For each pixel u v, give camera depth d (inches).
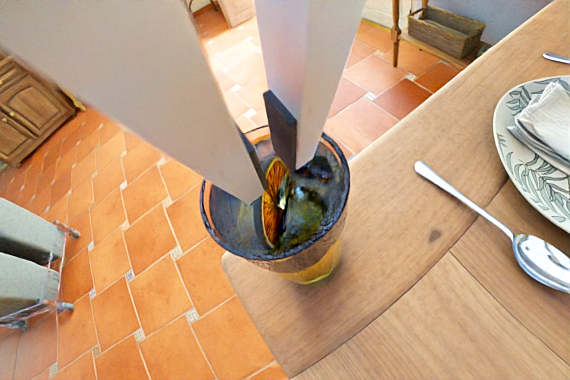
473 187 10.19
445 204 10.25
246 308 10.39
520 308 7.28
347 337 8.72
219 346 36.78
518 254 8.00
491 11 40.10
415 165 11.47
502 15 38.99
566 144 8.80
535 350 6.61
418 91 53.01
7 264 37.37
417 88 53.54
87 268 51.87
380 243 10.29
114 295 46.26
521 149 9.95
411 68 57.42
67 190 70.86
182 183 56.91
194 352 36.99
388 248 10.08
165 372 35.88
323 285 10.05
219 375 34.16
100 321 43.72
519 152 9.86
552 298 7.14
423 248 9.62
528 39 13.92
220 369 34.67
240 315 38.86
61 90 93.70
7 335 47.76
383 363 7.84
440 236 9.64
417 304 8.60
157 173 61.09
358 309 9.18
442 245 9.43
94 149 77.50
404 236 10.13
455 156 11.23
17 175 92.13
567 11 14.37
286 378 32.00
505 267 8.11
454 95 13.11
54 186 75.24
